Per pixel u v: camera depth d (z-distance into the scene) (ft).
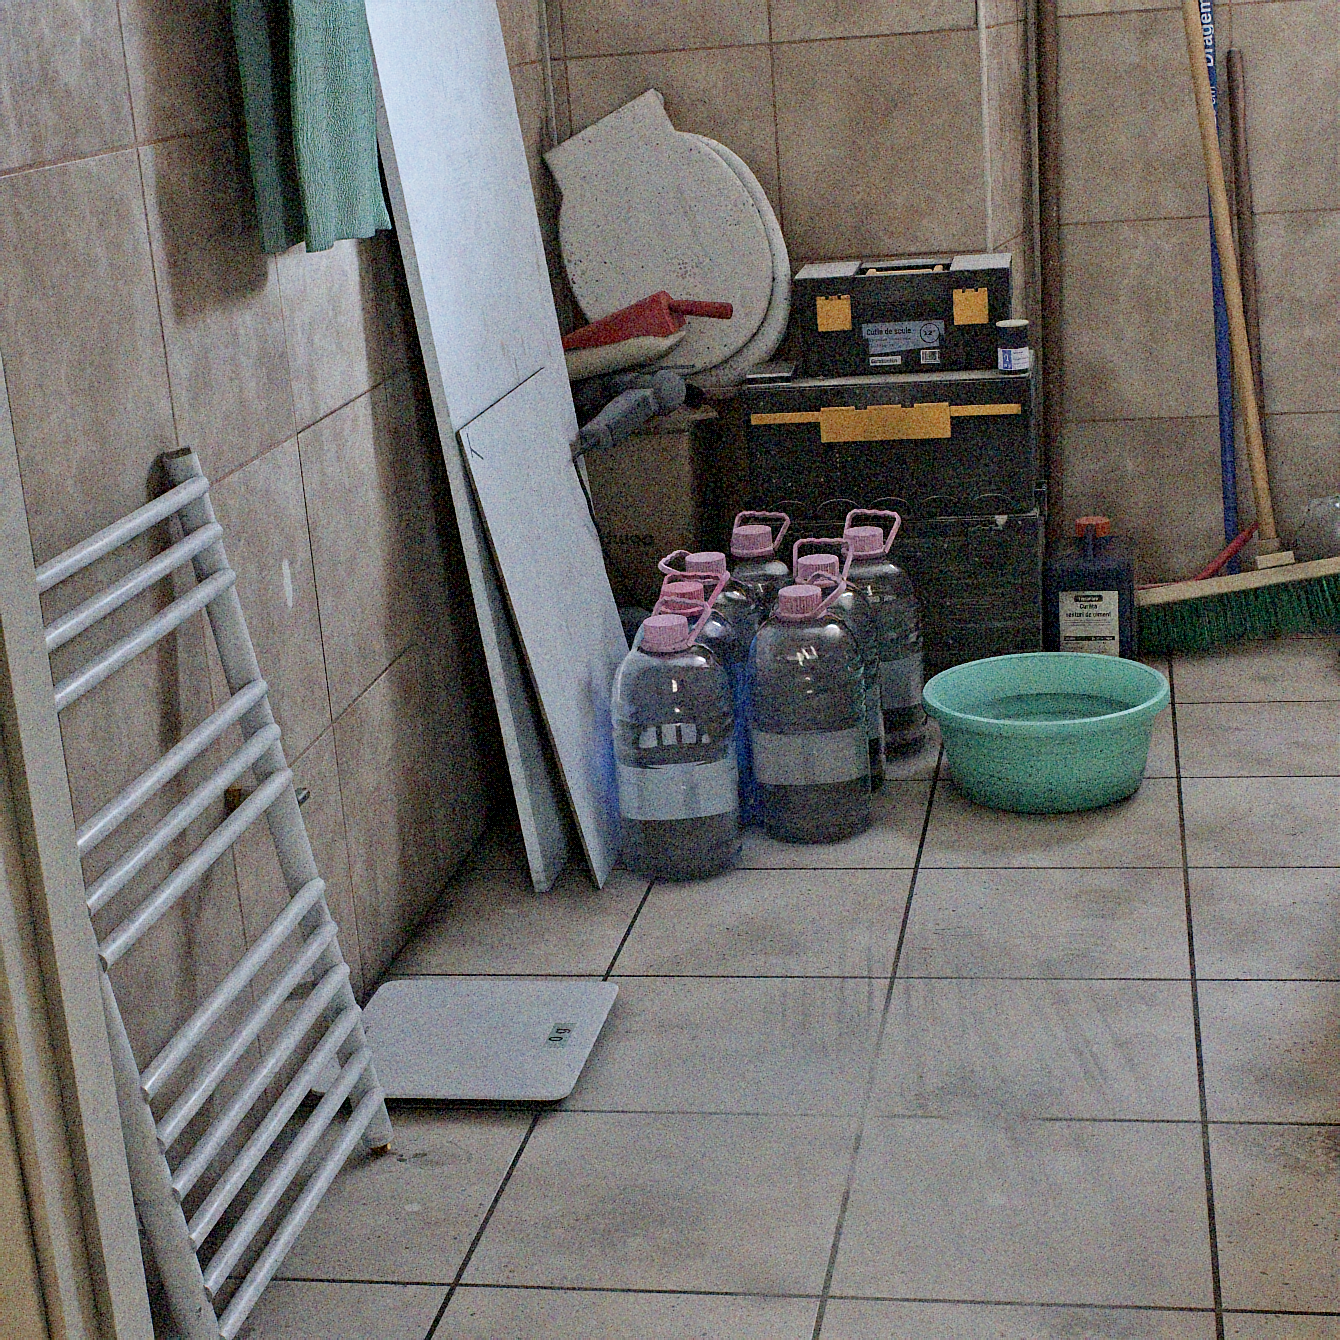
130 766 6.851
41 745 4.877
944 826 10.188
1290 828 9.859
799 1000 8.588
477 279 9.867
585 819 9.777
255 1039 7.781
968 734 10.241
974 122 11.655
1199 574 12.434
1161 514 13.031
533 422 10.313
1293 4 12.136
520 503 9.866
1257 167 12.402
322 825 8.462
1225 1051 7.941
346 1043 7.549
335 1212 7.344
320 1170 7.105
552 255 12.049
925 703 10.452
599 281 11.844
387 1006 8.619
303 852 7.399
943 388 11.164
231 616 7.196
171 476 7.086
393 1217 7.287
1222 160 12.424
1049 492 12.749
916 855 9.887
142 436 6.981
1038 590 11.368
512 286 10.387
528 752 9.752
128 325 6.899
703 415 11.464
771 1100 7.848
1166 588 12.188
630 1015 8.573
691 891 9.687
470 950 9.266
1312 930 8.843
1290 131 12.320
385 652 9.218
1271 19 12.176
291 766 8.169
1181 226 12.561
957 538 11.355
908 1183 7.248
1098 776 10.174
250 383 7.851
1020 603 11.392
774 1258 6.886
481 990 8.693
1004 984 8.587
